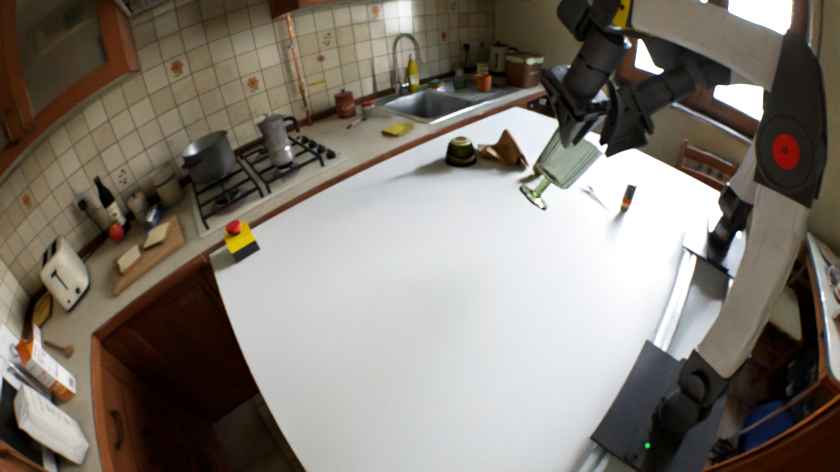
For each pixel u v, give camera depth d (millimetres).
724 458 695
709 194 744
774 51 92
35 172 448
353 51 1346
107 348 562
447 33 1680
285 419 380
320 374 440
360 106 1506
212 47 875
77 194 659
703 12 146
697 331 421
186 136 976
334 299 553
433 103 1646
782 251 135
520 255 610
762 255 158
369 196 799
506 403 393
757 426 612
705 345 224
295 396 410
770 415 558
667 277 527
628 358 415
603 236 634
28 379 203
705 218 604
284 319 521
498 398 400
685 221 653
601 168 859
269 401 400
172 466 526
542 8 1586
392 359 459
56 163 531
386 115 1358
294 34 1097
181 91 871
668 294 495
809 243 694
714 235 522
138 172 867
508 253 616
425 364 450
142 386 663
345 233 693
